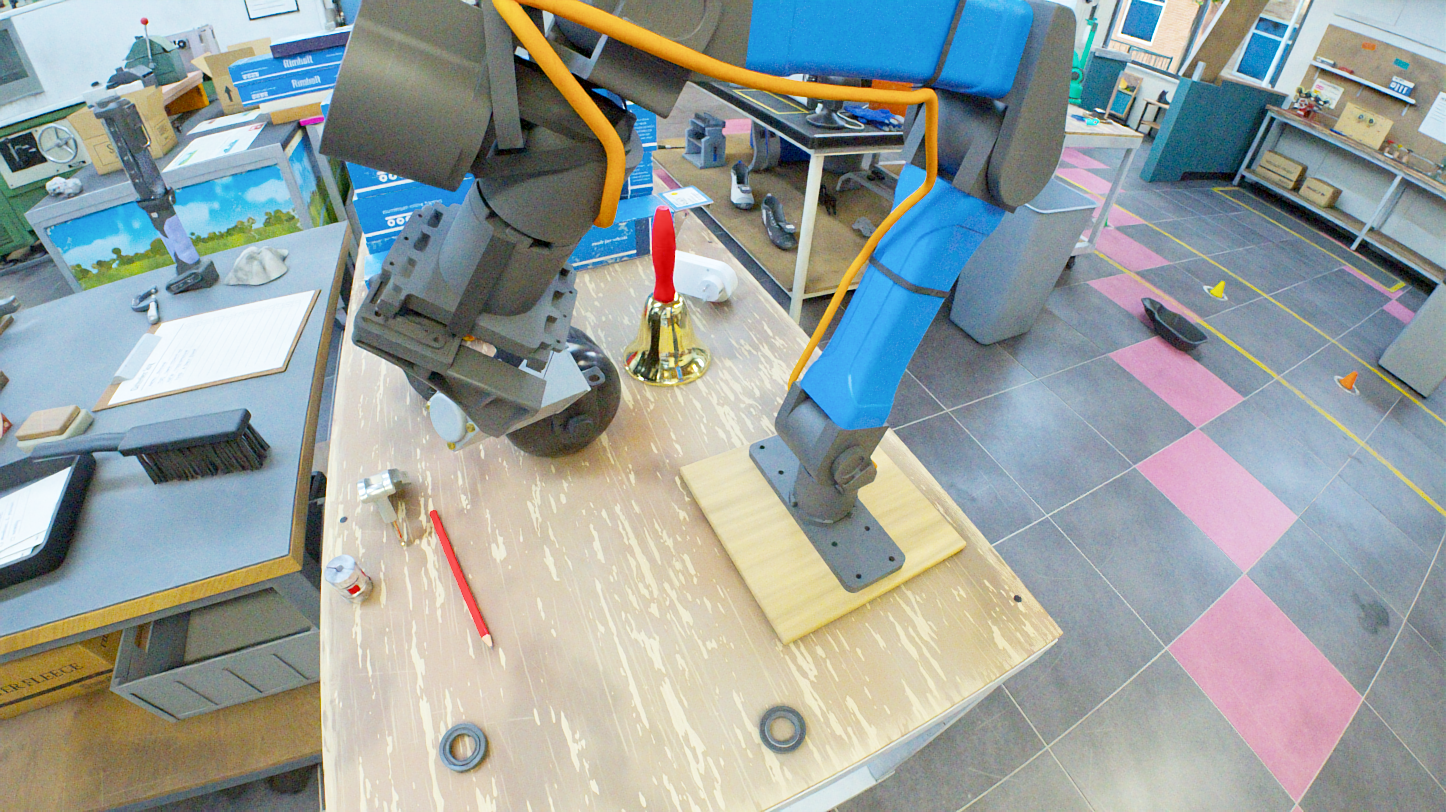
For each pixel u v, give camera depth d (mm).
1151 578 1429
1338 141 3853
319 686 861
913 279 371
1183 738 1095
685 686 440
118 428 571
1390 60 3510
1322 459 1844
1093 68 4523
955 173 348
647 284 881
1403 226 3882
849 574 503
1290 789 981
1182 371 2204
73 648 688
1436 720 1053
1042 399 1982
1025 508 1601
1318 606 1349
